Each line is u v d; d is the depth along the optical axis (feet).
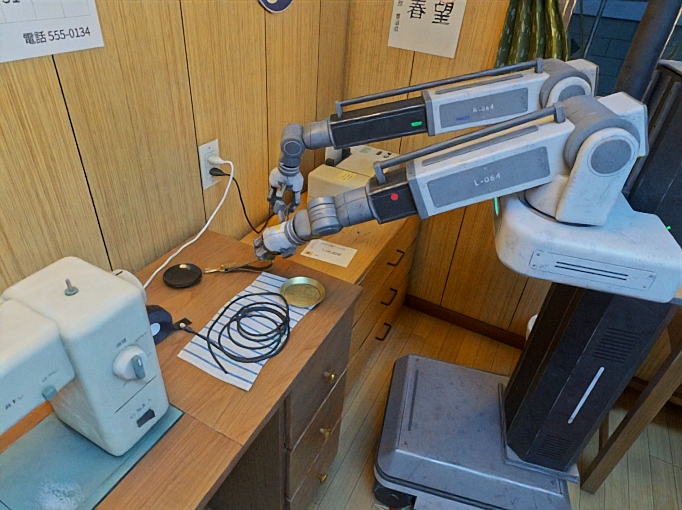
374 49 5.484
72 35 2.554
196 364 2.785
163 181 3.555
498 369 6.214
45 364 1.736
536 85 3.146
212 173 3.960
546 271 2.393
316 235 2.829
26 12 2.307
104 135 2.951
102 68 2.791
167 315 2.876
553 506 3.941
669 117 2.520
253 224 4.972
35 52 2.406
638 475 5.028
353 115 3.429
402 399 4.687
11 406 1.658
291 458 3.277
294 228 2.901
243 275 3.565
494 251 6.031
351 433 5.250
